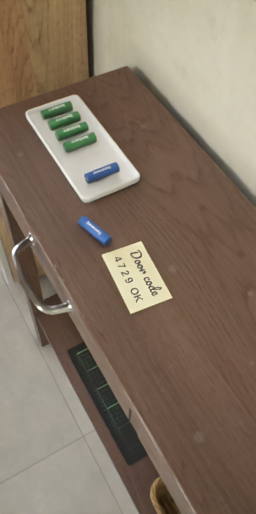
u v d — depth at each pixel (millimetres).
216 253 636
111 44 902
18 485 1214
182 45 705
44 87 983
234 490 483
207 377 546
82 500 1199
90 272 616
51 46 921
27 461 1245
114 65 926
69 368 1173
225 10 596
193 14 654
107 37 904
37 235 645
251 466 496
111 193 688
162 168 716
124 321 581
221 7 600
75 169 707
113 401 1130
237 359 558
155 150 735
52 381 1360
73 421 1302
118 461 1061
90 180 682
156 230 654
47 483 1218
